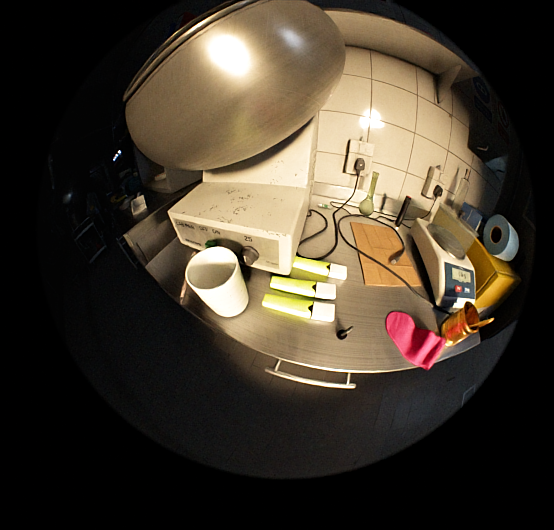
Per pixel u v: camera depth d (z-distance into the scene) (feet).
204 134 0.319
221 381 1.515
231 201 0.863
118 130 2.555
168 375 1.189
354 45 0.565
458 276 0.502
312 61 0.210
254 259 0.748
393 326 0.540
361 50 0.601
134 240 0.758
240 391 1.408
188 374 1.420
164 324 2.219
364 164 1.364
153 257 0.992
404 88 0.729
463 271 0.498
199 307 0.660
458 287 0.459
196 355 1.862
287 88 0.270
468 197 0.947
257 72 0.204
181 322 2.419
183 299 0.678
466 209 0.791
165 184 1.362
